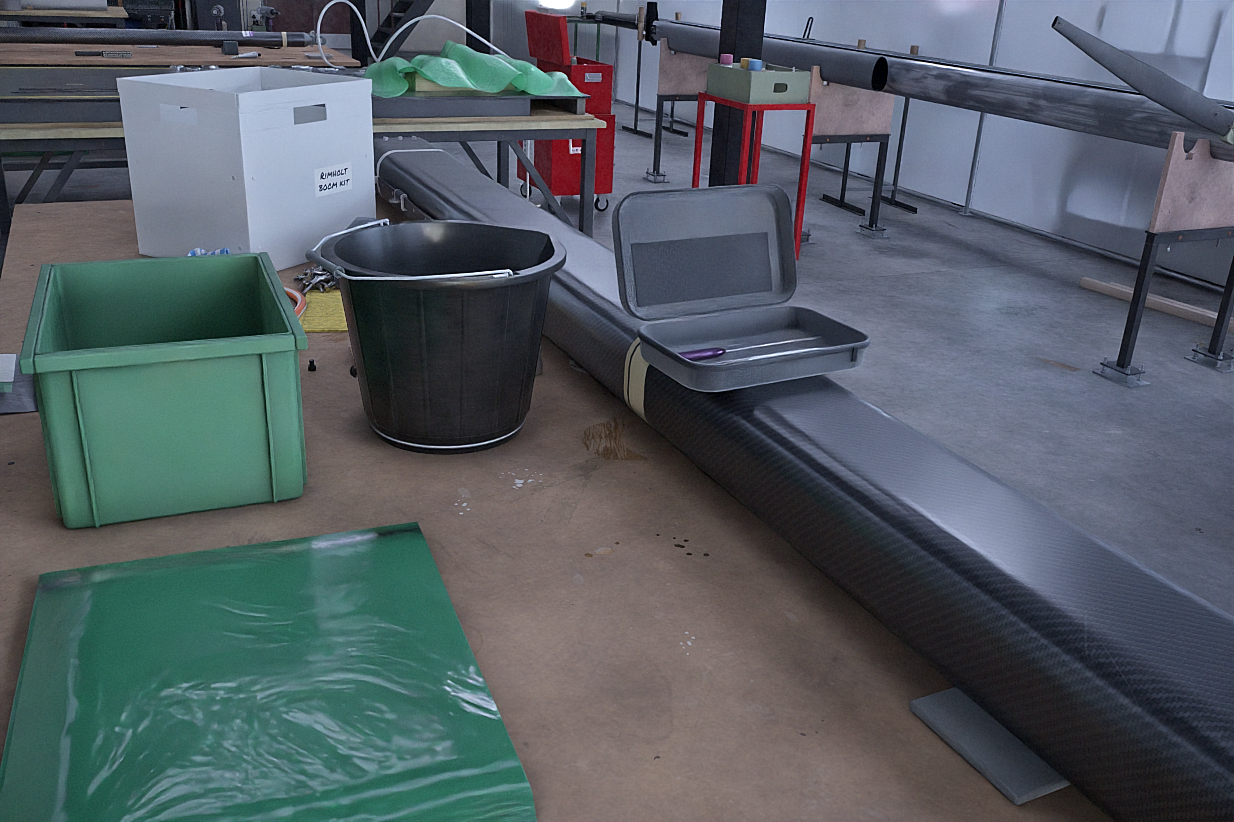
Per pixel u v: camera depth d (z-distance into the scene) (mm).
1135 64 3889
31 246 2379
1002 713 953
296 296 2082
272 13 6892
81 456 1233
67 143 3810
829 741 981
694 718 1002
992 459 3810
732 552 1288
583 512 1363
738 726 995
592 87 6830
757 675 1067
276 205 2249
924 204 7970
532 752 949
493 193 2405
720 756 956
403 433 1484
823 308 5407
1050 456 3858
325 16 17077
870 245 6697
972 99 5493
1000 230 7273
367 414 1531
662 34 8021
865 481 1145
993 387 4480
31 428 1514
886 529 1085
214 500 1314
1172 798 797
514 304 1424
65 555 1211
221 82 2463
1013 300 5706
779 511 1244
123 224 2597
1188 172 4354
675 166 8947
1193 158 4336
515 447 1532
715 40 7365
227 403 1276
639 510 1375
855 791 923
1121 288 5851
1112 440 4021
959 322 5298
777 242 1597
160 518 1298
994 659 951
